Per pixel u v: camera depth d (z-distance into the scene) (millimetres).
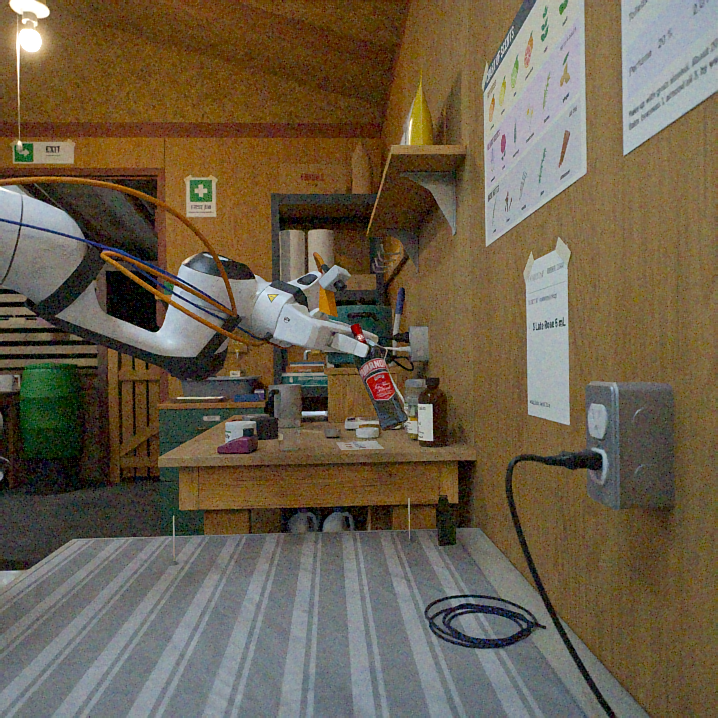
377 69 2650
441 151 1206
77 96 3149
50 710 551
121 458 5532
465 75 1208
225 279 797
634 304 553
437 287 1555
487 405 1077
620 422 490
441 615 743
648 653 537
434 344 1612
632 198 553
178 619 743
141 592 833
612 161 591
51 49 3143
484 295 1086
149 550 1021
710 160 440
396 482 1182
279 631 706
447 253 1418
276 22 2595
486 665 620
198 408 2661
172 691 580
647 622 538
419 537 1073
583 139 655
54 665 634
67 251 709
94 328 772
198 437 1428
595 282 633
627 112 558
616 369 589
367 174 2834
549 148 755
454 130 1320
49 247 693
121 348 802
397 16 2380
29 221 680
